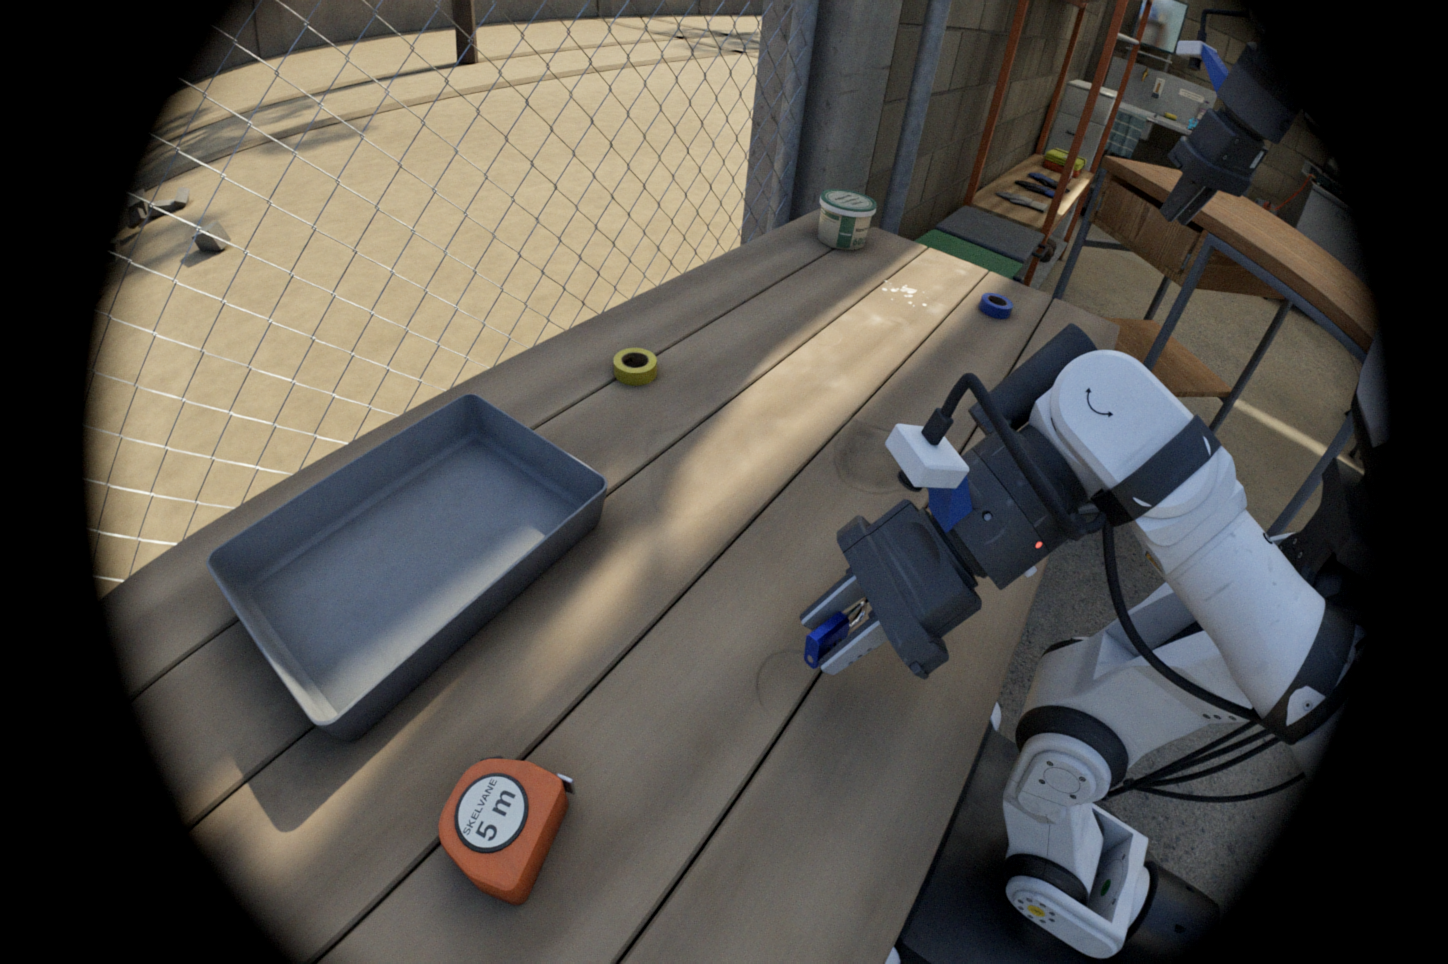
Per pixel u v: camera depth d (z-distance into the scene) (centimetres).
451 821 33.8
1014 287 112.5
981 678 49.4
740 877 36.7
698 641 49.5
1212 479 30.1
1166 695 58.4
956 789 42.2
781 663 48.8
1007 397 40.8
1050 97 362.7
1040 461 36.6
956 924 89.8
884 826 39.9
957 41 187.7
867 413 76.3
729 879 36.6
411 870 34.7
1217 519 30.6
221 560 44.8
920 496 65.6
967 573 39.0
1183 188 61.2
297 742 39.0
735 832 38.8
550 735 42.5
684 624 50.6
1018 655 150.3
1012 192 273.9
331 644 44.7
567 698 44.7
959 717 46.6
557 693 44.9
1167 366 178.2
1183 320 329.9
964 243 198.3
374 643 45.4
